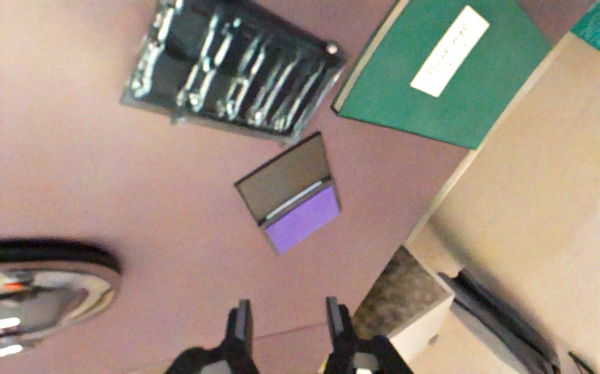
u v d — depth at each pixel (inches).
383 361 7.23
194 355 5.38
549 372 69.27
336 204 17.54
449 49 15.77
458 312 68.93
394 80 14.62
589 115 83.75
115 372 12.48
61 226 8.42
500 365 88.49
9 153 7.18
